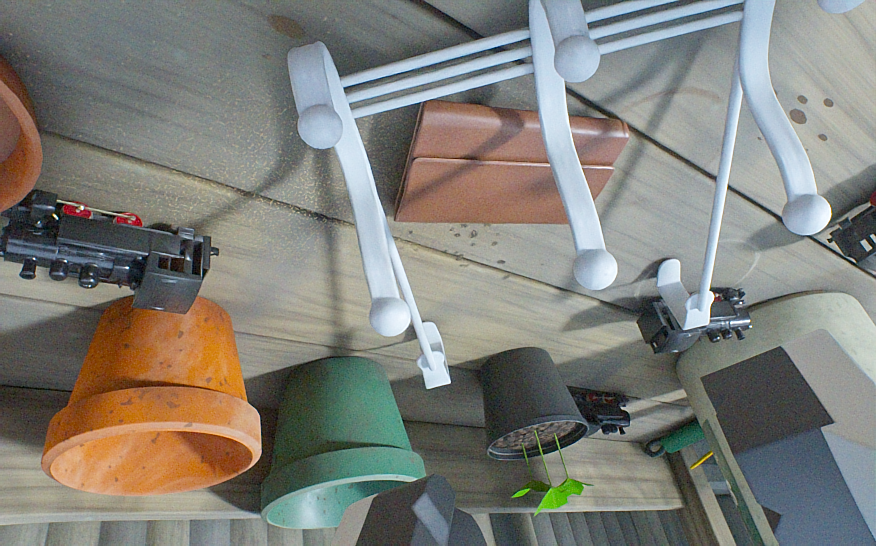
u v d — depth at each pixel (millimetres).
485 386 530
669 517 1176
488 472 650
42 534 567
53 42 228
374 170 316
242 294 385
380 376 487
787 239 461
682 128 335
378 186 327
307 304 409
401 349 490
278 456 440
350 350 479
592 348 560
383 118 289
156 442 391
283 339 446
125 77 246
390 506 82
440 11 259
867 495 54
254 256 356
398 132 298
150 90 253
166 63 244
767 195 405
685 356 594
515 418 487
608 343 557
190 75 251
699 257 458
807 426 56
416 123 289
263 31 241
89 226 281
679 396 723
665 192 382
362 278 396
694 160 360
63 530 576
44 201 275
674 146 346
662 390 694
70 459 340
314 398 451
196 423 311
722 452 554
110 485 364
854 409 54
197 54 244
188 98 260
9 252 265
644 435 836
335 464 408
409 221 332
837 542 59
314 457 412
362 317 436
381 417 452
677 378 670
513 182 316
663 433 846
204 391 324
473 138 289
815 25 291
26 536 556
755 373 66
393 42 256
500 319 480
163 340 340
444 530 81
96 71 241
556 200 336
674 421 808
